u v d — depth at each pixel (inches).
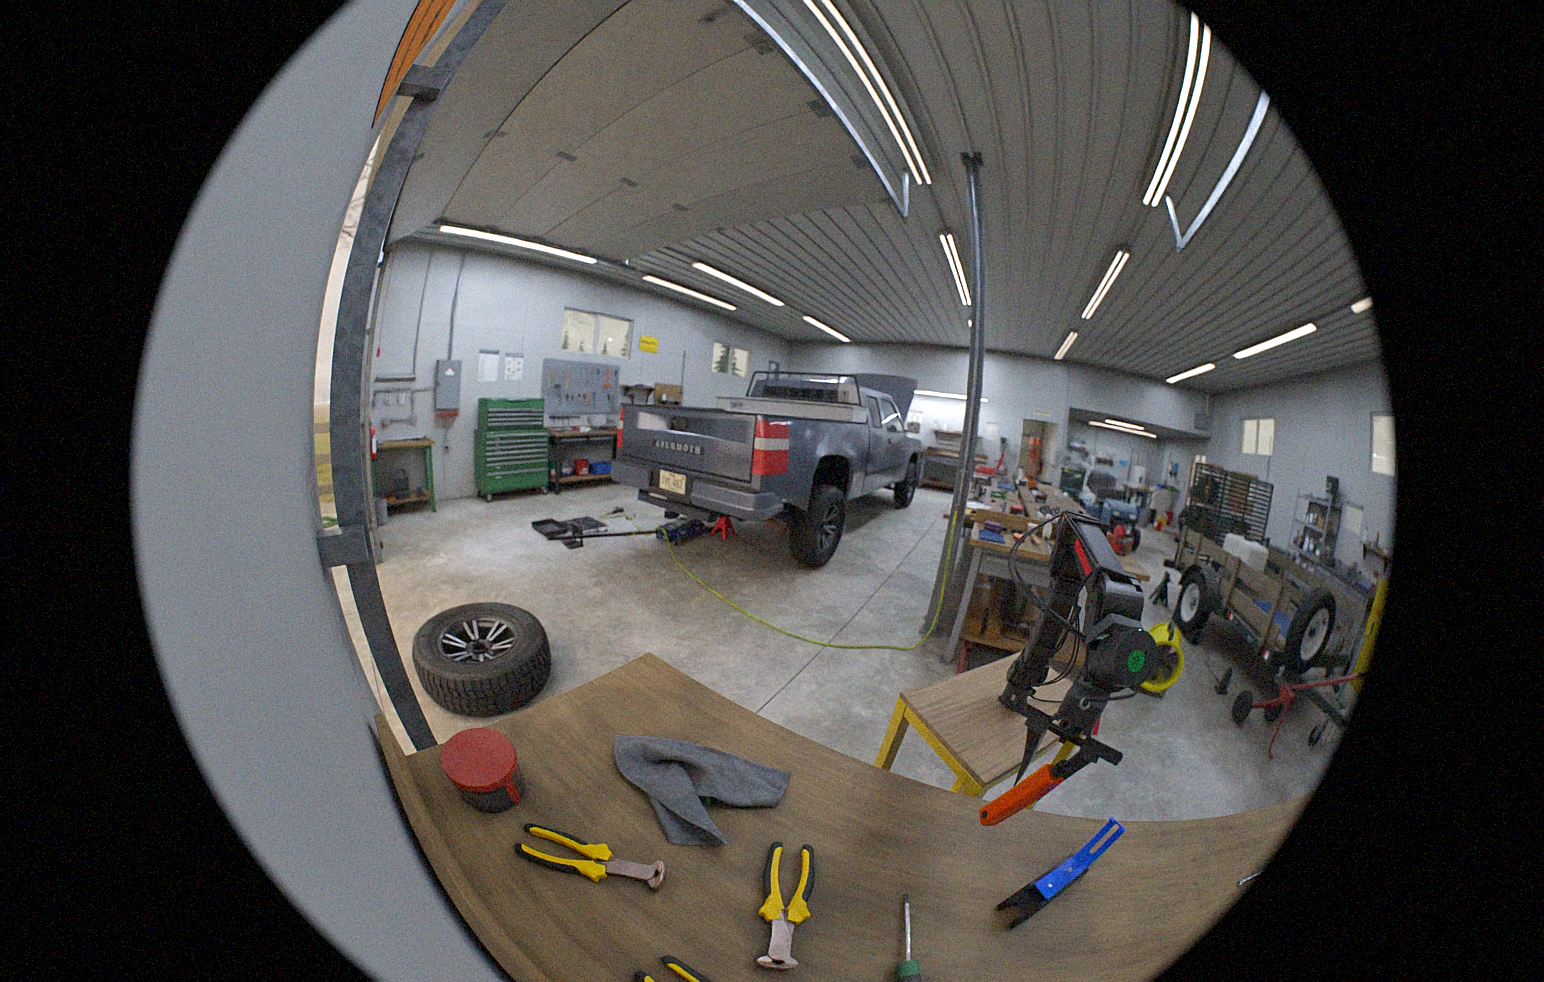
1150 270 91.24
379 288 75.54
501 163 64.70
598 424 255.21
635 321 262.56
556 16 21.07
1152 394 234.03
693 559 144.77
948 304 224.52
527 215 98.59
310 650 6.61
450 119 34.13
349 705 9.15
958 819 15.42
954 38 35.66
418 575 92.69
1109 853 8.56
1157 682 56.88
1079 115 41.68
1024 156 67.92
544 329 205.85
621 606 103.69
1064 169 65.16
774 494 113.38
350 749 6.42
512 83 34.77
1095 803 34.42
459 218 88.15
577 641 83.39
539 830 12.29
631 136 64.92
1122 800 31.96
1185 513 210.22
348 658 12.85
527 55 28.23
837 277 210.78
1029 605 99.77
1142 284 105.09
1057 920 5.93
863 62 49.79
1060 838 11.54
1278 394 87.72
